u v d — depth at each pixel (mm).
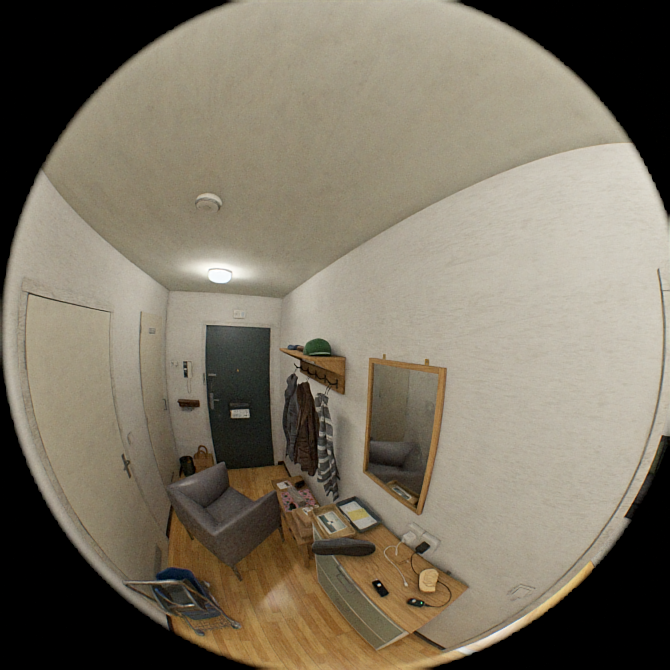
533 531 222
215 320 2390
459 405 575
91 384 540
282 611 466
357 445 1063
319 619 435
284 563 1001
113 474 509
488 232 492
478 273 537
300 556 1117
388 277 915
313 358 1118
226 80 166
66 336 344
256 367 2628
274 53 129
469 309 568
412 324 782
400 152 442
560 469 244
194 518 767
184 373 2139
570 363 289
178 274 1496
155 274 1395
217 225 823
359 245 1129
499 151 328
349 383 1172
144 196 452
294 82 219
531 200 347
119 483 531
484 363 515
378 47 126
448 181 527
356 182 600
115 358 874
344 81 224
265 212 772
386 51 134
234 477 2175
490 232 486
